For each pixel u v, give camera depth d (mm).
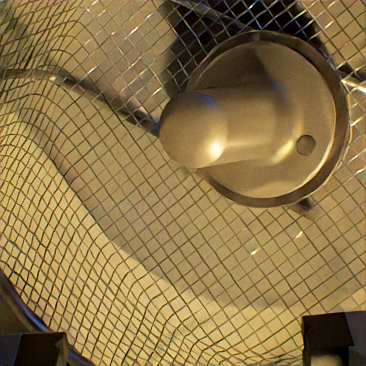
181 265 481
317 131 429
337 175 447
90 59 490
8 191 516
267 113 405
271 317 466
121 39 482
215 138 368
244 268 469
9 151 513
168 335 488
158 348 490
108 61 486
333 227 450
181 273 482
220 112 367
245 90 404
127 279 494
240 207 467
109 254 496
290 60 431
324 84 426
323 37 443
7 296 404
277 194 439
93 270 469
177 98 373
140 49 479
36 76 464
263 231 463
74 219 502
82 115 494
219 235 462
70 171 500
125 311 496
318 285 446
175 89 463
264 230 463
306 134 432
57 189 476
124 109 482
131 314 460
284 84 432
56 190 475
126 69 473
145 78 479
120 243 493
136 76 470
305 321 223
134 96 482
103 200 484
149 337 446
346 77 429
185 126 371
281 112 420
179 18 469
